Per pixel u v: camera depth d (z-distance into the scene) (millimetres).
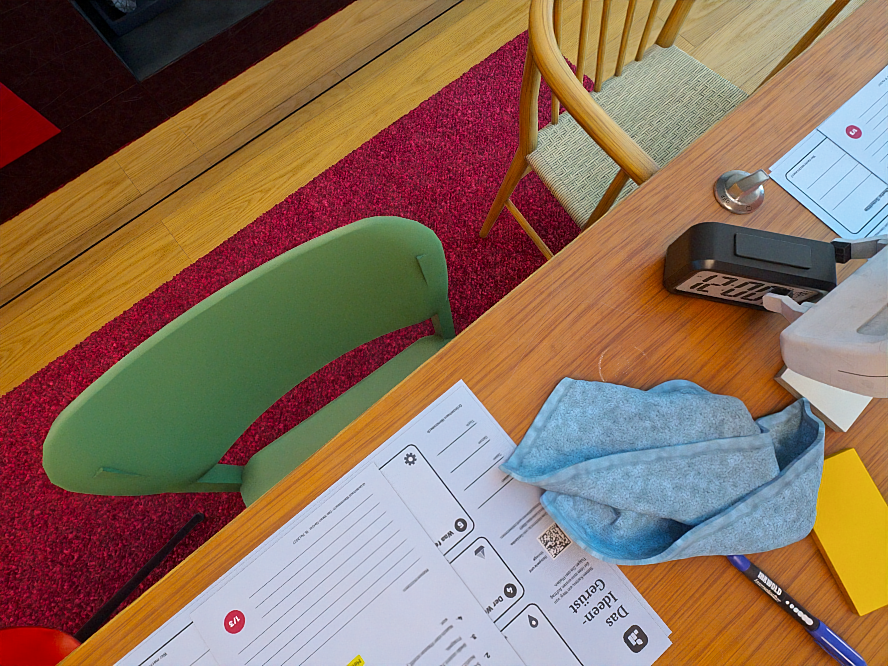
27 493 1105
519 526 399
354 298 511
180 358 430
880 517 394
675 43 1465
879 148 495
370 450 417
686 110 859
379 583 387
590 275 461
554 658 373
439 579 388
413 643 375
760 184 465
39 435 1143
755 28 1480
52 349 1213
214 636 377
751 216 477
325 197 1313
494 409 427
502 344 443
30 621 1034
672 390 423
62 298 1250
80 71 859
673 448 382
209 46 983
